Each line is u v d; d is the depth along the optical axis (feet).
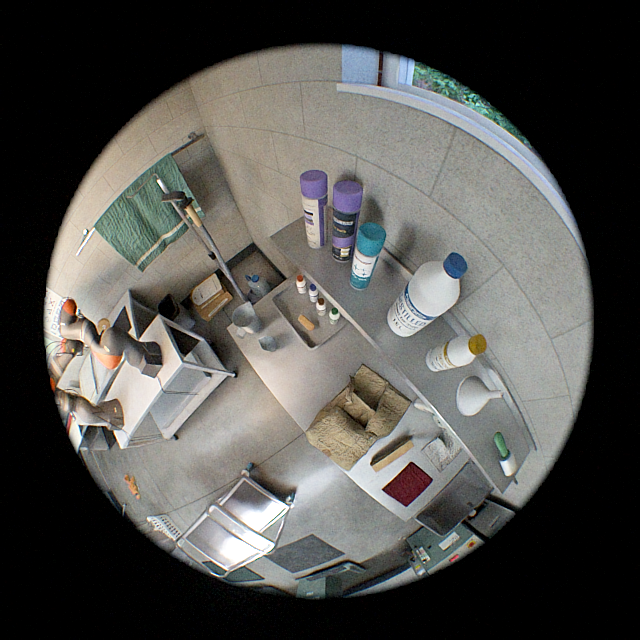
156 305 5.403
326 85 0.683
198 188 3.795
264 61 0.534
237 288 3.605
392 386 2.865
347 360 3.039
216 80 0.908
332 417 2.615
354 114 0.834
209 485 4.555
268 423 5.393
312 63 0.495
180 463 4.772
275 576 2.754
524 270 0.689
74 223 1.274
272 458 5.013
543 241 0.464
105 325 3.377
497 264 0.866
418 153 0.800
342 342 3.134
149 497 3.854
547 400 0.749
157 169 2.020
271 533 3.912
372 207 1.513
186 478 4.566
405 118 0.639
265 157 2.081
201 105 1.677
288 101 1.003
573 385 0.432
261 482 4.712
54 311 1.517
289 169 1.957
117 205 1.806
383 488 2.297
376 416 2.557
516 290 0.816
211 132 2.457
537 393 0.873
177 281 5.552
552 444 0.622
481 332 1.324
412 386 1.493
